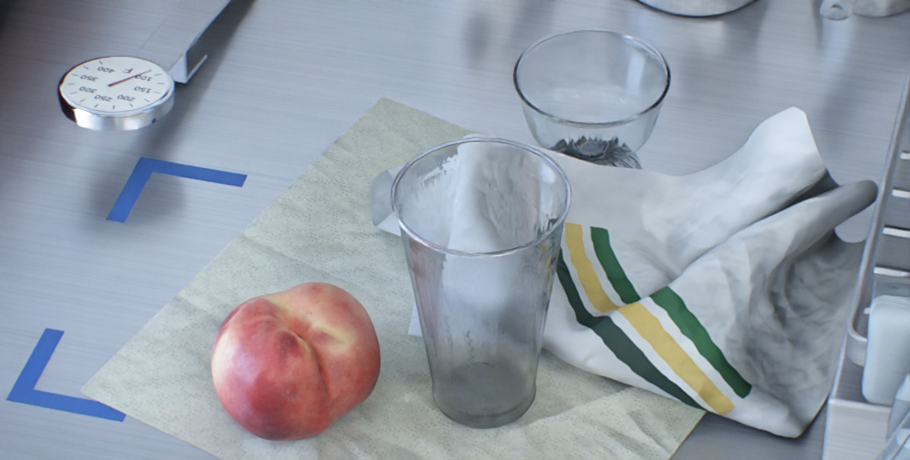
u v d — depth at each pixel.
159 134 1.743
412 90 1.773
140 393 1.567
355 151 1.726
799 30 1.814
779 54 1.795
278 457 1.527
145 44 1.764
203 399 1.562
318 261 1.649
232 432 1.542
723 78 1.777
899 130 1.535
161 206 1.691
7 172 1.717
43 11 1.843
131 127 1.678
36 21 1.835
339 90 1.774
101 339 1.602
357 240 1.663
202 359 1.587
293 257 1.652
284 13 1.837
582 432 1.538
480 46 1.807
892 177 1.527
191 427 1.546
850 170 1.706
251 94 1.772
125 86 1.697
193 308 1.620
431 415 1.549
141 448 1.535
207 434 1.541
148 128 1.748
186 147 1.733
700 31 1.815
